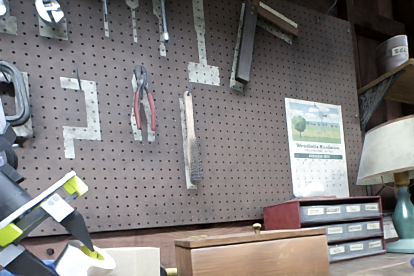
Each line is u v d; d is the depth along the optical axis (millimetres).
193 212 684
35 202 264
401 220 746
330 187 877
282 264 395
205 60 714
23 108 507
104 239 610
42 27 563
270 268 389
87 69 595
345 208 832
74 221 294
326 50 899
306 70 859
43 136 556
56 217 274
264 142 781
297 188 821
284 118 815
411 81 926
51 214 271
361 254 720
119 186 613
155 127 601
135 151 631
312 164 850
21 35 547
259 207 766
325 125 879
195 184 651
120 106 621
